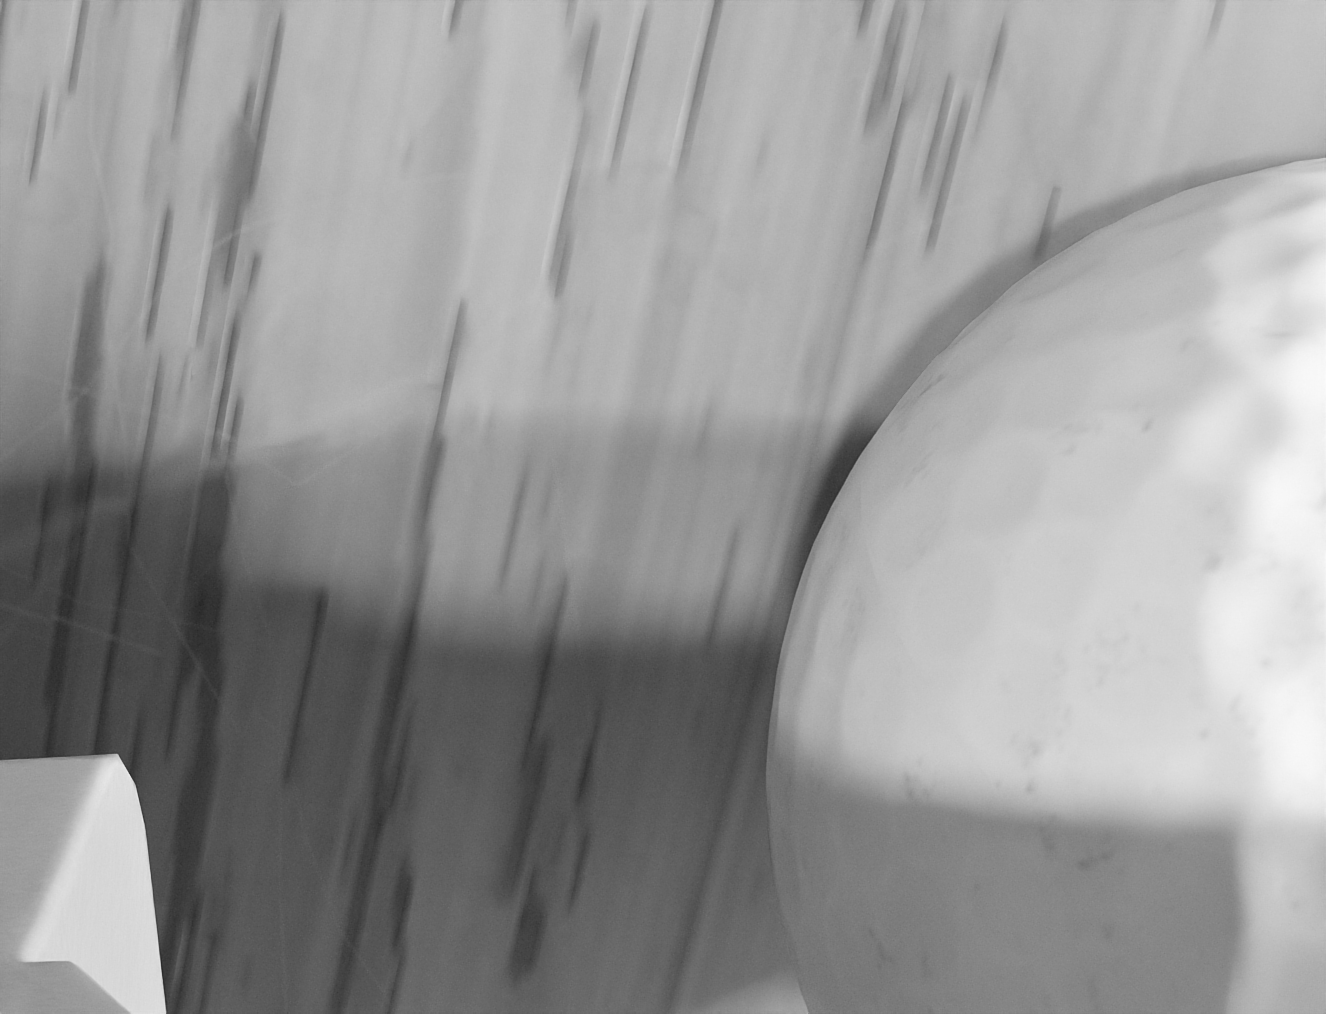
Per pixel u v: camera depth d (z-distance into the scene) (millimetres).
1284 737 86
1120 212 124
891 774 96
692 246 131
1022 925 91
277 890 150
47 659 151
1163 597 89
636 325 134
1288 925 86
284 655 145
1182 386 92
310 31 135
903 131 126
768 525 134
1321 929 86
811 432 132
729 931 141
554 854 143
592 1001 145
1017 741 92
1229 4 119
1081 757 90
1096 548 91
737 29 128
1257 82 120
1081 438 93
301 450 142
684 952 142
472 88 133
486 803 144
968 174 126
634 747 140
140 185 141
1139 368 94
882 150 127
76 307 144
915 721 95
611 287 133
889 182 127
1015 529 94
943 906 94
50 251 143
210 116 138
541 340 135
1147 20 121
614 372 135
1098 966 90
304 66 136
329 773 147
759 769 138
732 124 129
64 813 92
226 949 152
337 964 150
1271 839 86
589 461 136
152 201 141
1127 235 101
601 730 140
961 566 95
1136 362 94
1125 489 91
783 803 104
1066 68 123
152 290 142
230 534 145
